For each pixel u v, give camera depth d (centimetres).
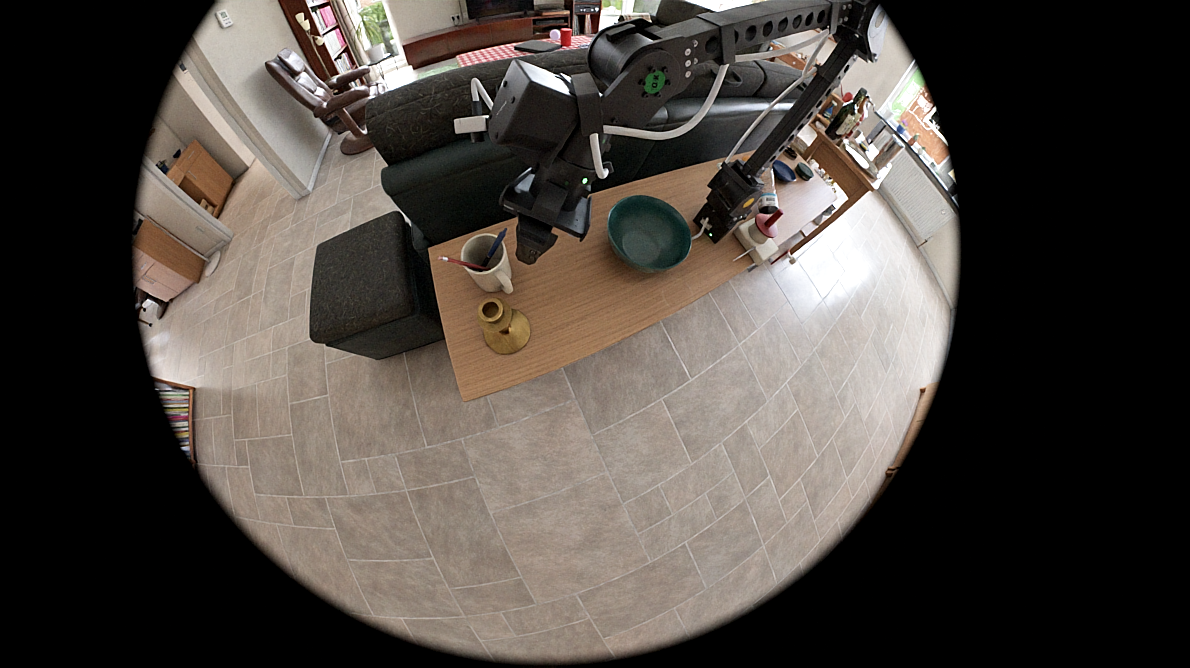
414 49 246.1
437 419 86.4
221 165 166.5
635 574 50.4
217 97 65.6
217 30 46.5
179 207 83.8
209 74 53.1
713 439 78.1
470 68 42.4
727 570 43.5
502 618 39.5
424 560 52.9
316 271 72.2
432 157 44.0
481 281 44.2
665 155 71.8
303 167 151.4
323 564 40.3
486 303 34.2
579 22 310.1
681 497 67.0
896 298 96.6
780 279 113.6
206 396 69.7
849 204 75.1
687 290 48.8
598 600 44.6
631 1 320.3
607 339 44.5
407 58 251.7
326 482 64.9
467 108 42.3
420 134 42.8
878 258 116.6
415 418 85.9
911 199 117.7
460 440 82.5
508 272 47.6
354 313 64.9
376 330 71.2
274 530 42.0
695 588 41.7
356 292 68.5
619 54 15.8
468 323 46.4
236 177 191.3
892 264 112.5
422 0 221.9
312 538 46.9
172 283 90.3
